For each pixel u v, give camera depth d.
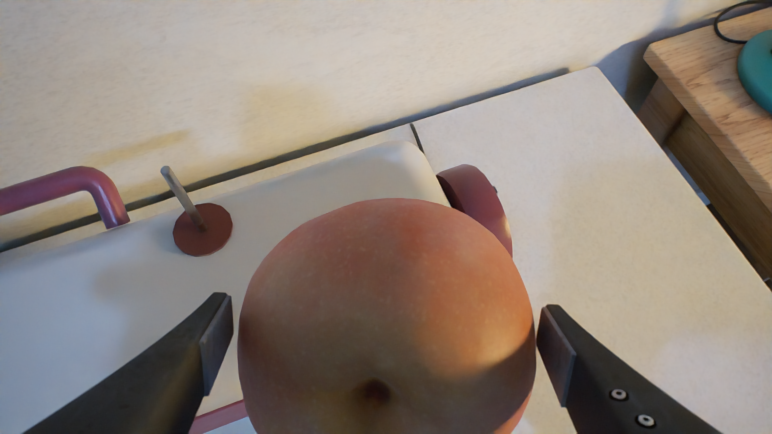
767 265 0.661
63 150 0.504
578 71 0.671
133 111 0.497
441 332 0.111
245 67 0.503
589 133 0.625
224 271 0.243
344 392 0.122
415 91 0.622
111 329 0.231
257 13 0.459
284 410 0.121
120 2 0.406
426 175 0.270
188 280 0.241
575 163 0.605
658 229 0.564
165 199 0.618
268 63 0.509
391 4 0.504
